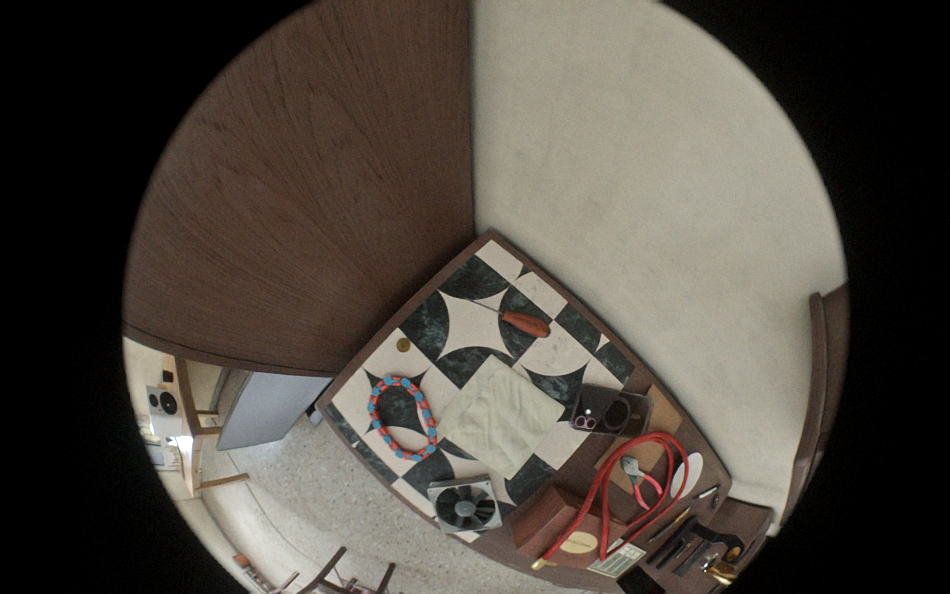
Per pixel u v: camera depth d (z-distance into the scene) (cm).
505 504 27.0
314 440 95.6
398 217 25.6
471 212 38.2
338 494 87.1
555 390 32.0
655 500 25.8
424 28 6.3
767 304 9.3
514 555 23.8
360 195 18.6
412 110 14.5
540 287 36.1
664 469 27.7
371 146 15.0
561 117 14.7
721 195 8.9
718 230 11.2
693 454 26.1
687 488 24.2
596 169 17.3
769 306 9.1
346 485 89.7
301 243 16.4
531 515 24.8
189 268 5.9
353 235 21.8
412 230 29.7
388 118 13.6
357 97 9.7
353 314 31.9
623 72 7.0
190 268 6.0
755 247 8.4
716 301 15.6
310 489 85.3
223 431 38.7
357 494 88.7
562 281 37.9
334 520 80.4
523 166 23.6
